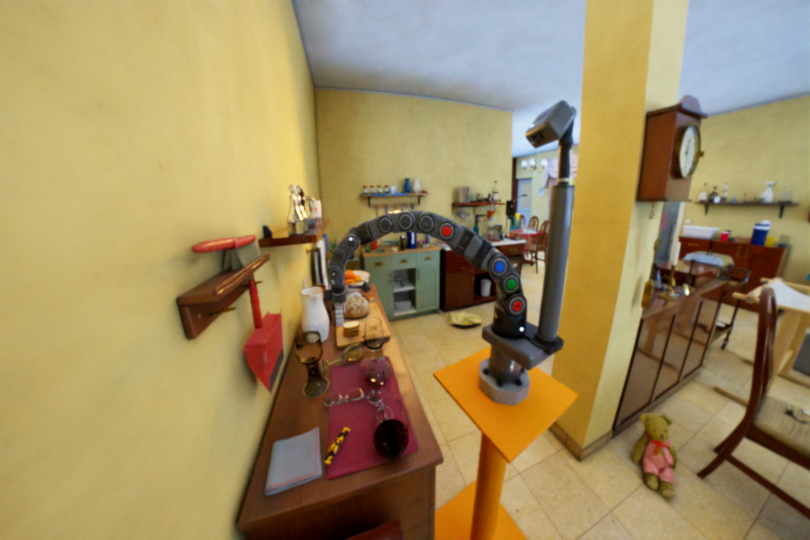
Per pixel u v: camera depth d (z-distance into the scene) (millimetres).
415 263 2869
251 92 684
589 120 1051
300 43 1650
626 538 865
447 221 571
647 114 826
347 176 2811
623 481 1075
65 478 164
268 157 847
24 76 157
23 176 156
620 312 1031
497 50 1930
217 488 362
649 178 854
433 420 1557
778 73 1900
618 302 1007
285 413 632
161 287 301
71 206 191
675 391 1561
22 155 156
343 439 552
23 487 138
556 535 908
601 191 1035
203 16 420
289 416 622
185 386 326
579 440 1210
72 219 192
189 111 381
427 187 3169
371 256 2661
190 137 384
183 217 359
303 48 1797
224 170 508
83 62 203
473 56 2033
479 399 638
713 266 1731
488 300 3390
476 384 695
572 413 1256
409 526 554
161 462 262
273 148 916
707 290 1416
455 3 1425
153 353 275
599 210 1054
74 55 194
